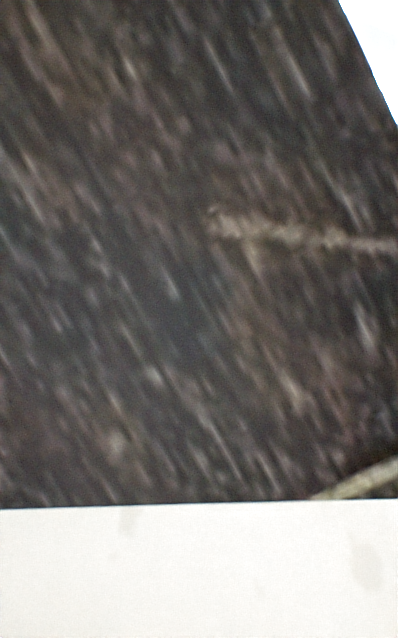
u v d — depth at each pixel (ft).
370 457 0.354
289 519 0.221
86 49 0.316
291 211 0.332
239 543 0.210
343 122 0.326
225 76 0.320
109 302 0.337
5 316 0.337
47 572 0.200
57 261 0.333
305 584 0.192
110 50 0.316
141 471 0.352
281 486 0.356
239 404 0.348
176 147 0.325
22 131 0.321
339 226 0.334
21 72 0.316
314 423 0.351
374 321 0.342
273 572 0.197
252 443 0.352
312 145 0.327
